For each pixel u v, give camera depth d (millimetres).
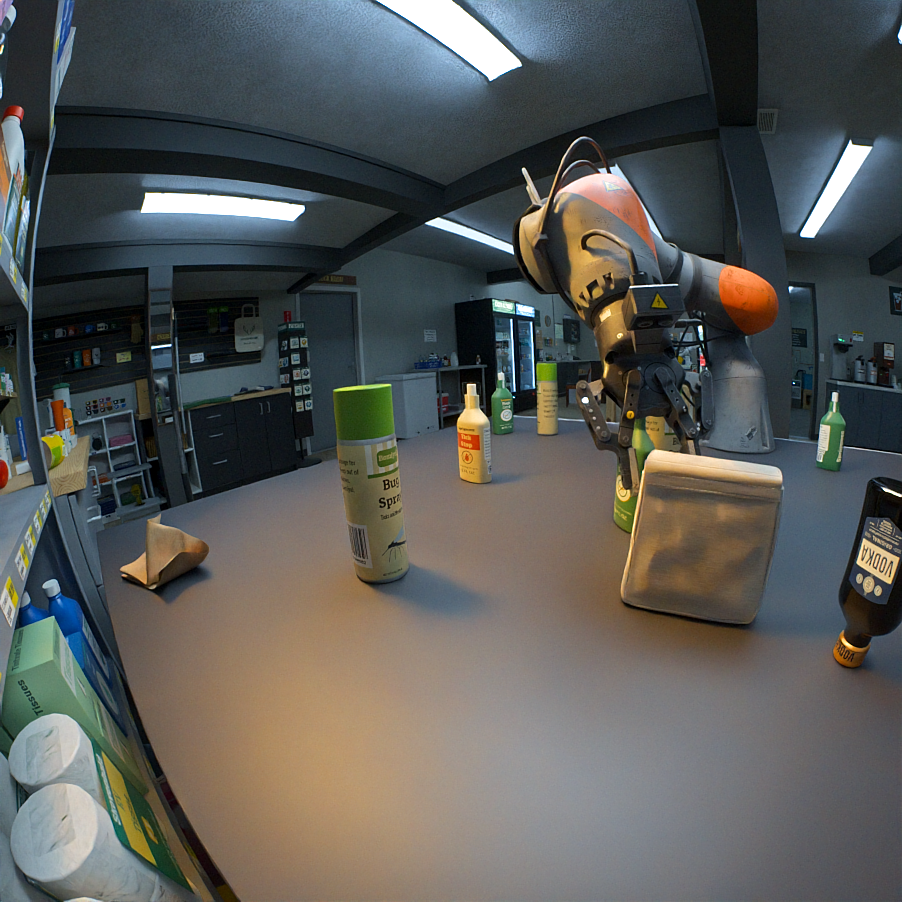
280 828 124
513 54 1201
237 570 405
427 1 803
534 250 390
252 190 2007
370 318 5323
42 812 94
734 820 101
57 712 209
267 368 4190
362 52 1088
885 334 2968
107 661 506
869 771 81
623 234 331
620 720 195
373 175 2106
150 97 853
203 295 3392
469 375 6819
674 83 1303
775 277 1475
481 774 170
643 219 344
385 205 2477
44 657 217
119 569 375
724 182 2041
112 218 1541
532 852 117
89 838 99
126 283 2446
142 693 196
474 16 945
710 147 1933
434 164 2283
